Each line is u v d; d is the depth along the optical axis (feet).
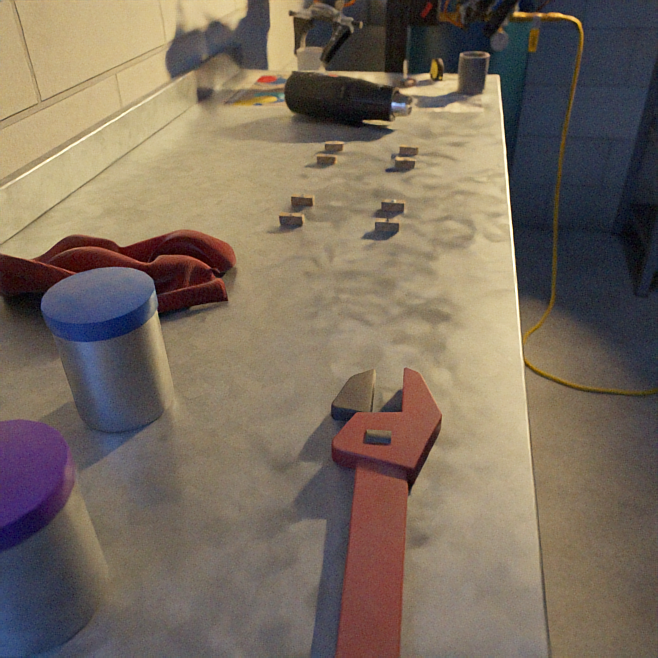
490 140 3.374
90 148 2.981
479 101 4.013
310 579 1.217
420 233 2.460
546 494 5.141
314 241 2.422
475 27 6.401
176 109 3.842
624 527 4.857
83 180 2.949
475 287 2.112
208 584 1.213
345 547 1.275
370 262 2.273
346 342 1.866
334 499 1.378
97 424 1.559
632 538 4.773
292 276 2.200
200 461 1.480
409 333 1.898
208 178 2.999
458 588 1.194
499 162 3.094
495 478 1.418
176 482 1.428
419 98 4.104
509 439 1.519
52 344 1.889
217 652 1.102
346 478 1.428
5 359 1.831
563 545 4.735
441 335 1.885
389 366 1.766
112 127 3.153
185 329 1.941
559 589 4.436
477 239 2.407
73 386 1.521
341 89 3.553
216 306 2.048
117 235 2.503
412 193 2.794
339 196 2.784
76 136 2.934
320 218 2.596
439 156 3.184
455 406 1.621
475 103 3.977
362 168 3.066
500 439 1.520
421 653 1.093
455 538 1.288
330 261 2.286
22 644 1.080
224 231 2.513
